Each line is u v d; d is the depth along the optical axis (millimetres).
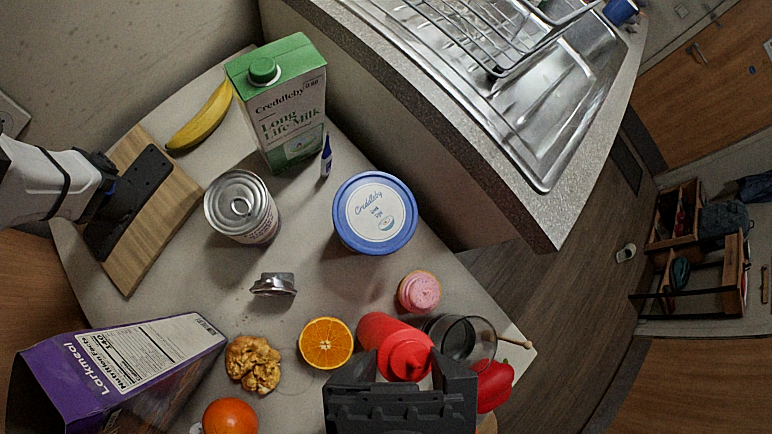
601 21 485
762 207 697
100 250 298
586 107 344
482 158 281
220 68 426
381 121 382
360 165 433
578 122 329
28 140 195
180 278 344
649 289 1485
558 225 281
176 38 328
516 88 322
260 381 319
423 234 428
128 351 152
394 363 218
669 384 844
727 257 769
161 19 277
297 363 352
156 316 322
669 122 1370
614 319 1349
